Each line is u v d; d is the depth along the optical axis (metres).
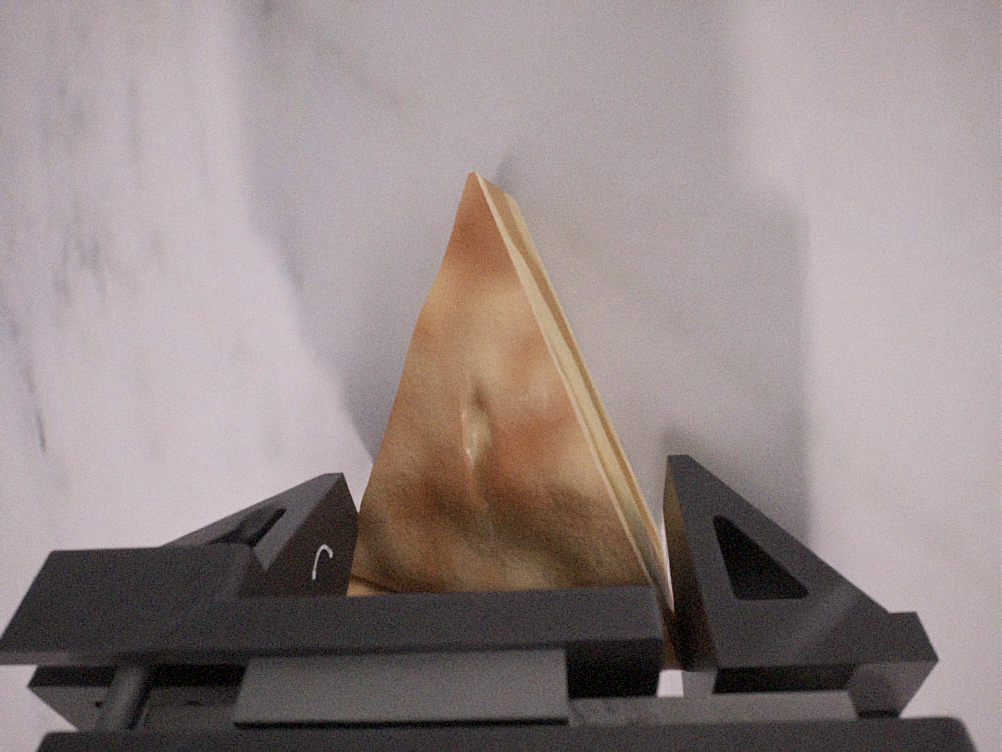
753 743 0.070
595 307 0.163
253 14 0.186
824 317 0.148
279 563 0.107
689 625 0.124
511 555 0.138
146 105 0.199
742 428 0.154
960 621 0.143
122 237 0.205
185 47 0.194
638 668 0.086
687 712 0.081
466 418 0.140
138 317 0.206
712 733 0.072
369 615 0.087
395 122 0.175
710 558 0.117
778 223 0.149
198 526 0.204
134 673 0.089
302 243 0.186
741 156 0.150
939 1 0.137
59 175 0.212
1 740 0.238
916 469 0.144
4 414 0.226
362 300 0.182
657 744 0.071
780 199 0.149
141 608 0.091
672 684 0.163
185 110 0.195
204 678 0.093
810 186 0.147
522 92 0.165
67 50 0.207
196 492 0.203
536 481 0.134
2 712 0.237
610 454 0.146
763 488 0.154
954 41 0.136
